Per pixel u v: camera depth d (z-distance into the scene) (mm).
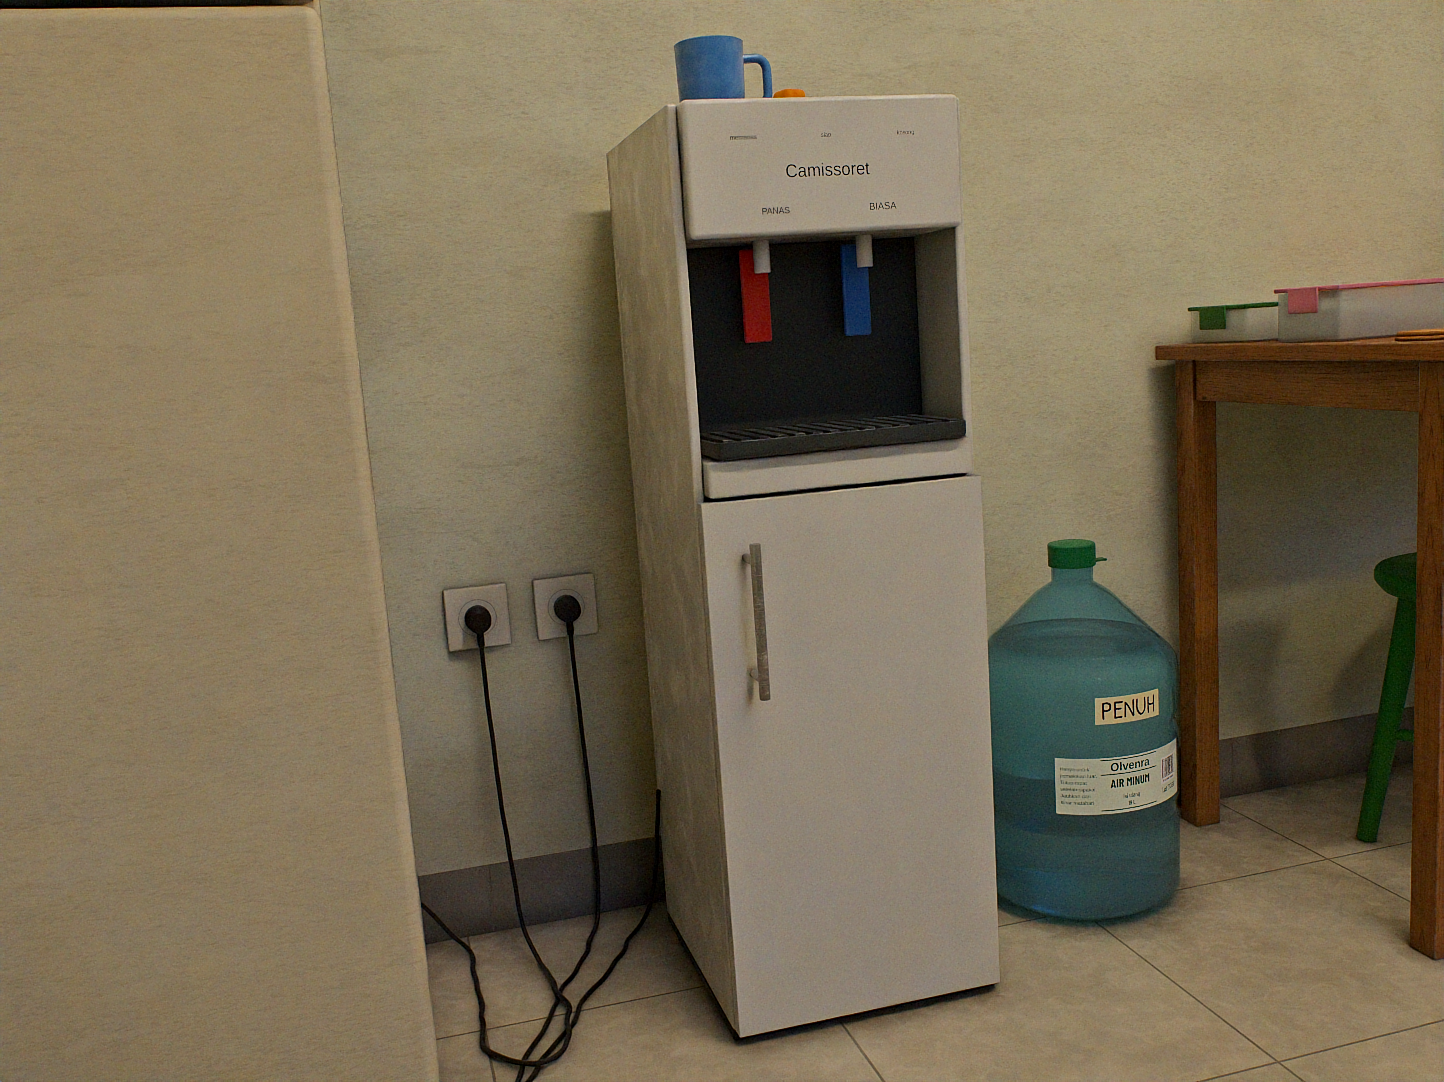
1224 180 1959
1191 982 1546
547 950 1747
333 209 1015
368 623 1063
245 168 993
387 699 1077
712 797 1463
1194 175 1945
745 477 1383
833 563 1422
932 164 1391
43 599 996
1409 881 1765
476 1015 1589
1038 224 1888
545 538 1759
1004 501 1933
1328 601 2113
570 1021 1559
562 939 1776
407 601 1721
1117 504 1985
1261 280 1999
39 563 991
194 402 1005
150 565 1013
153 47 965
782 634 1418
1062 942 1667
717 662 1402
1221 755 2097
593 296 1732
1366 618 2138
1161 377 1975
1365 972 1538
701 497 1393
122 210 974
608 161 1644
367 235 1646
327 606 1053
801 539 1409
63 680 1007
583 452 1757
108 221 972
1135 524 1998
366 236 1646
